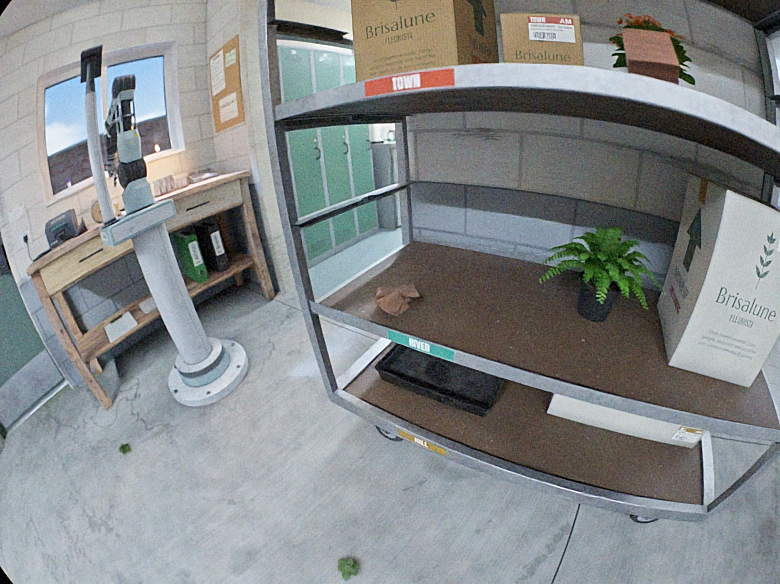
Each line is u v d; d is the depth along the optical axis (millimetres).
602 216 826
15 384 709
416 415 890
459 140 976
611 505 531
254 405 1191
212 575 509
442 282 879
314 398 1234
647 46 187
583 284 640
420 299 804
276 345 1567
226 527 683
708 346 406
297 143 1977
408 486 868
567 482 609
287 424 1107
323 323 1733
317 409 1180
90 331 1214
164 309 1061
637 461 606
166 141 3836
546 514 707
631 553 483
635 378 477
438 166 1068
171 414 1097
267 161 1658
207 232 1660
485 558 617
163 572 449
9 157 446
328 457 976
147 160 1384
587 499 568
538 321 681
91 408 1017
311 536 702
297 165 2039
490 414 866
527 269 921
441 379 1013
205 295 2062
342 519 763
